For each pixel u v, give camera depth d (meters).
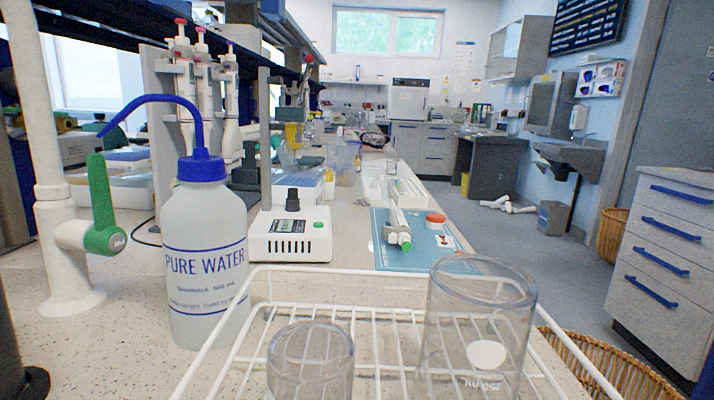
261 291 0.415
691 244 1.393
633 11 2.673
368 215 0.717
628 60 2.685
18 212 0.492
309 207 0.598
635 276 1.658
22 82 0.300
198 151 0.291
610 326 1.903
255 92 1.595
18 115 0.492
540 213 3.340
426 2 5.337
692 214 1.395
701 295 1.343
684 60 2.574
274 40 2.436
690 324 1.380
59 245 0.333
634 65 2.633
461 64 5.563
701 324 1.337
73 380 0.275
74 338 0.322
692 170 1.580
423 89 5.054
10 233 0.487
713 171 1.540
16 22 0.288
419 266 0.494
